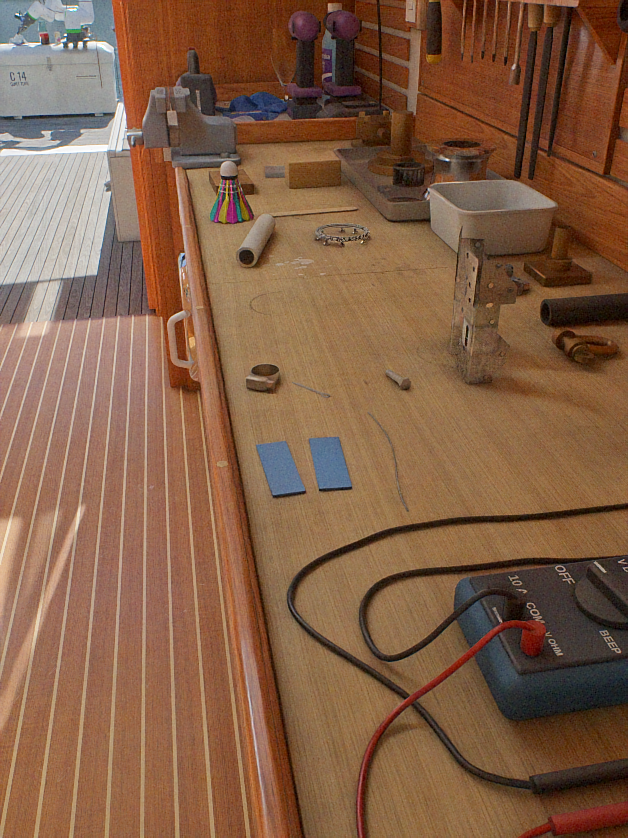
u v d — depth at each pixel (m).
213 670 1.583
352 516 0.536
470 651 0.378
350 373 0.724
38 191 5.017
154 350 2.912
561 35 1.055
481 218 0.975
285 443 0.617
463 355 0.705
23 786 1.362
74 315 3.213
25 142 6.446
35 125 7.145
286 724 0.389
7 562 1.877
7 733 1.457
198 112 1.484
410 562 0.494
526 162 1.191
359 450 0.609
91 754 1.416
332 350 0.768
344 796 0.355
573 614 0.408
